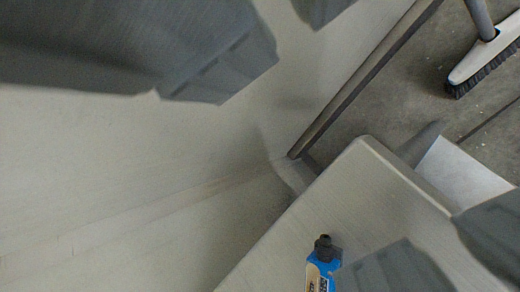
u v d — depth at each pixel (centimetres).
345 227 28.1
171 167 55.9
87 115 34.0
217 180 77.6
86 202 46.3
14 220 39.3
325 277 27.1
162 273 54.7
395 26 82.0
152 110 40.4
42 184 37.6
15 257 44.0
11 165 32.8
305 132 101.5
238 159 77.6
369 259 6.4
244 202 80.9
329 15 5.6
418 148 47.3
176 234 62.0
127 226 57.0
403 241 6.3
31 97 28.6
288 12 45.2
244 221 75.4
